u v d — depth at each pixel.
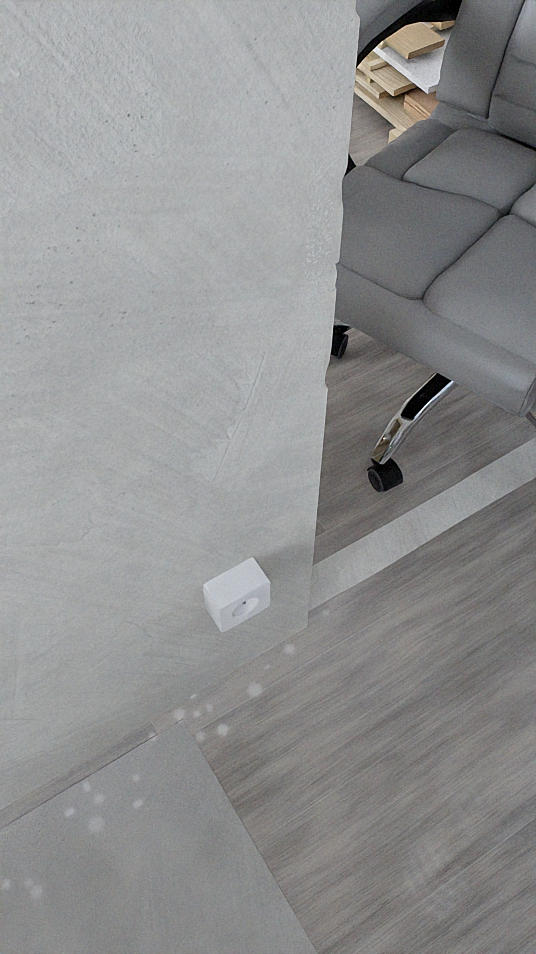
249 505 0.982
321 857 1.220
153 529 0.900
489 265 1.142
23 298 0.575
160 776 1.291
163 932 1.172
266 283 0.705
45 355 0.625
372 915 1.178
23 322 0.590
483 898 1.189
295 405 0.874
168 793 1.276
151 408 0.743
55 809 1.264
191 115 0.541
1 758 1.122
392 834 1.237
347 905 1.185
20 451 0.689
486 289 1.111
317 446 0.967
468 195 1.267
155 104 0.520
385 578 1.473
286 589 1.243
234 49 0.523
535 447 1.628
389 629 1.419
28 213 0.528
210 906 1.190
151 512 0.873
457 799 1.264
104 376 0.679
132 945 1.163
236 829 1.247
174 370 0.722
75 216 0.549
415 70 2.096
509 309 1.093
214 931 1.172
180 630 1.138
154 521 0.889
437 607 1.441
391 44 2.124
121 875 1.213
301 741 1.314
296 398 0.865
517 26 1.241
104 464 0.766
